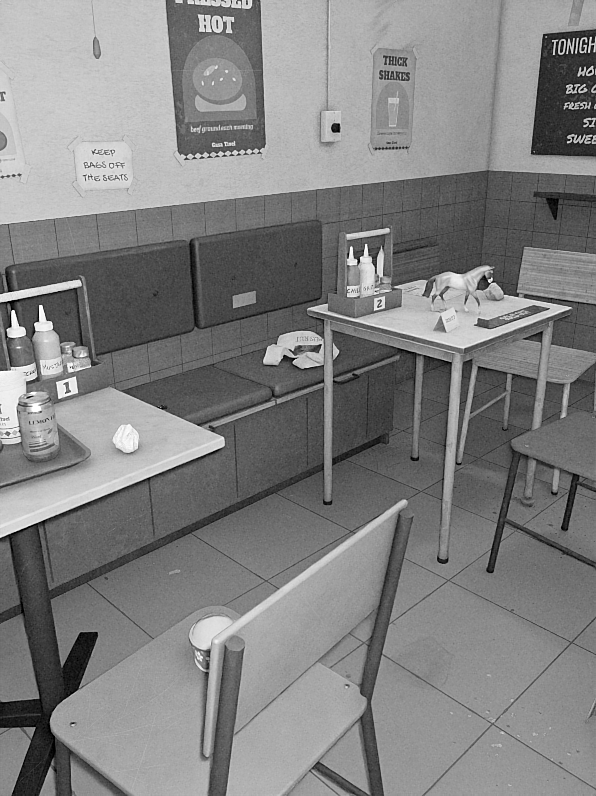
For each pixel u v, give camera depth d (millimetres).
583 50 3423
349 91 3070
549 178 3722
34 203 2248
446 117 3578
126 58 2337
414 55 3295
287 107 2856
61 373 1678
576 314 3811
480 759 1621
